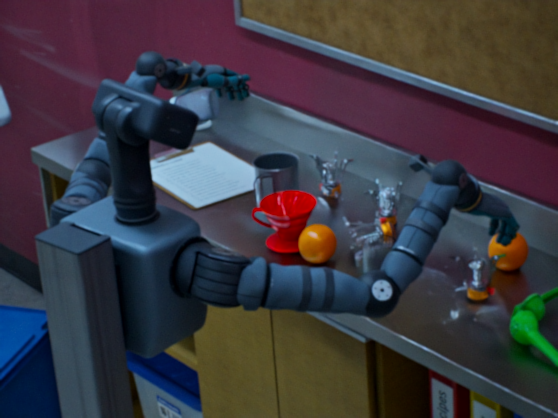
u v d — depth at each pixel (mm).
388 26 3396
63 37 4565
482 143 3305
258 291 2674
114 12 4298
